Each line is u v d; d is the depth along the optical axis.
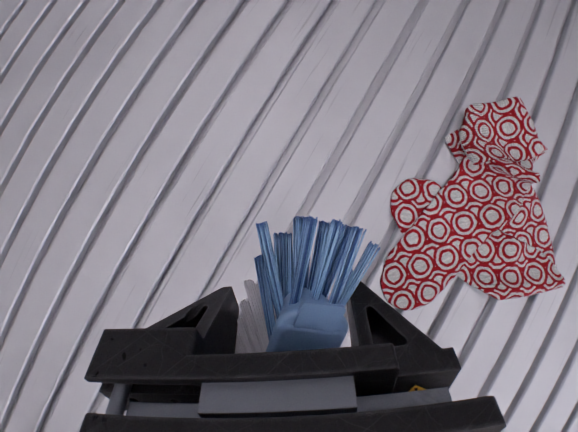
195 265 0.289
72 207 0.291
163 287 0.298
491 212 0.285
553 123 0.309
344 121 0.303
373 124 0.304
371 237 0.295
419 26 0.314
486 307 0.300
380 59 0.310
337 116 0.303
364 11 0.314
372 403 0.078
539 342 0.289
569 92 0.313
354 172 0.299
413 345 0.106
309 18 0.312
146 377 0.080
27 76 0.301
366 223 0.295
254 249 0.291
